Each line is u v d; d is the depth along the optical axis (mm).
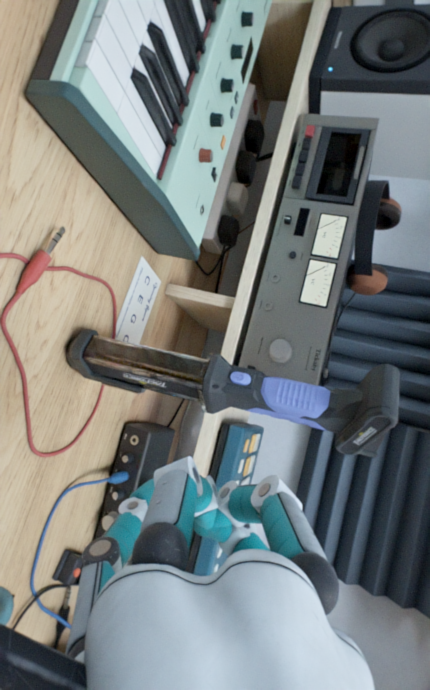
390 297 806
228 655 105
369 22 655
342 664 113
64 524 522
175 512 144
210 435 574
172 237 512
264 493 182
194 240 549
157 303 635
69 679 107
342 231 577
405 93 622
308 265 580
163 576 119
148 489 233
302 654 105
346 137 617
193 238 545
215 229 713
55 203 389
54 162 377
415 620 725
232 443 581
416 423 769
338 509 768
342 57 648
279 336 571
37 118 349
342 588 767
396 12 648
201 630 108
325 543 754
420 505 725
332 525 760
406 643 723
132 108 389
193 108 469
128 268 535
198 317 762
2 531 417
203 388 393
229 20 506
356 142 633
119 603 114
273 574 117
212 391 393
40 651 109
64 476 499
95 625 115
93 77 329
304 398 377
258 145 757
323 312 561
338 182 629
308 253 585
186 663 101
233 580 116
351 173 627
